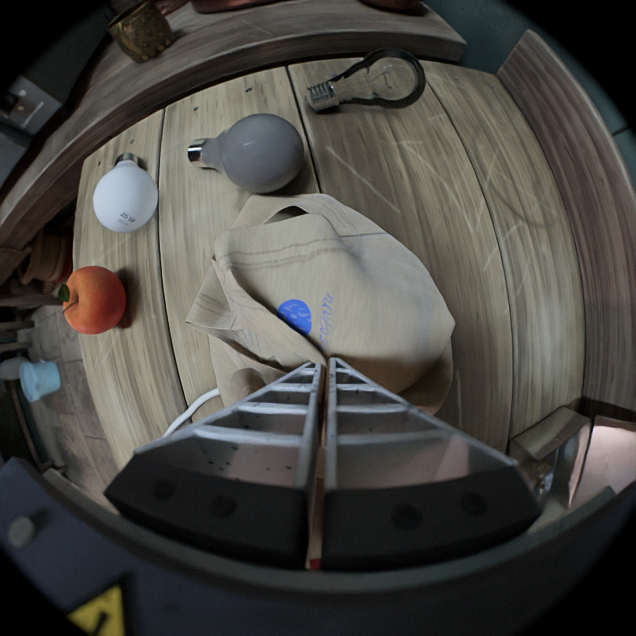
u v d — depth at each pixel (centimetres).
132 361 18.7
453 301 16.1
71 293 13.4
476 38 11.9
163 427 18.8
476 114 14.4
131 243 18.1
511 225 15.1
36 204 27.1
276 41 16.0
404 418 5.7
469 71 13.7
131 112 20.1
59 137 19.0
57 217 89.6
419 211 15.9
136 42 12.4
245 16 15.3
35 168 19.8
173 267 17.8
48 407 127.6
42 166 19.5
